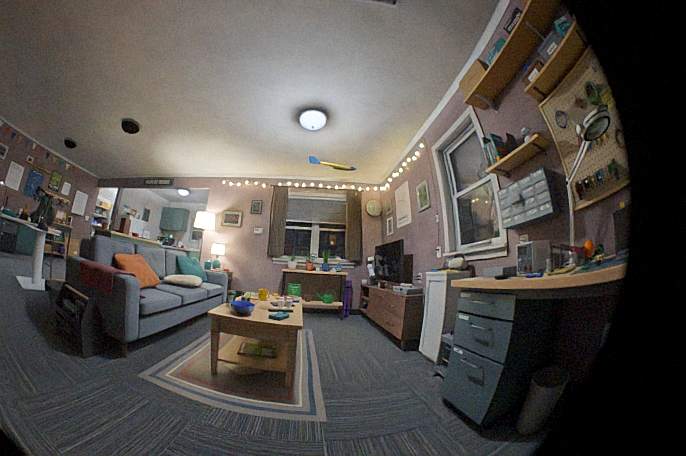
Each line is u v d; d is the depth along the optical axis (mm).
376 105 1857
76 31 794
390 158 2819
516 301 386
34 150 2319
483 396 329
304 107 2066
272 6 1001
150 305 1201
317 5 962
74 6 545
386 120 2048
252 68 1596
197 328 1897
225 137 2751
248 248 3605
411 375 989
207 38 1263
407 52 1164
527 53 360
